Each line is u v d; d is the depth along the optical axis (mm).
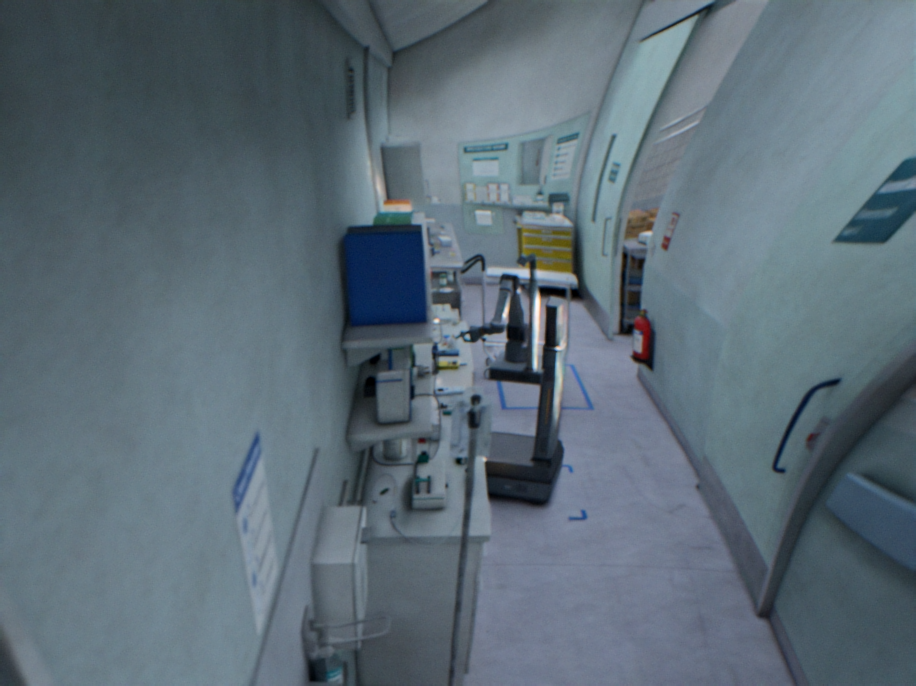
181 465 800
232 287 976
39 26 451
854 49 3316
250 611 1154
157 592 740
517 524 4130
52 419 520
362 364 2894
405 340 2157
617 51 6106
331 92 2040
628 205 5406
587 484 4337
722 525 3755
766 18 4058
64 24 482
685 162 4303
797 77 3573
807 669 2766
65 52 480
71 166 503
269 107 1164
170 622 782
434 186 7080
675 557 3686
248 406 1090
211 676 947
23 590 491
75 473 558
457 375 3704
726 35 6092
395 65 6290
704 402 3958
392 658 3156
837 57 3386
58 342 522
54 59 466
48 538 521
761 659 3041
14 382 469
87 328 566
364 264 2137
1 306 445
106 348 602
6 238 437
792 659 2918
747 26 6082
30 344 485
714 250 3715
